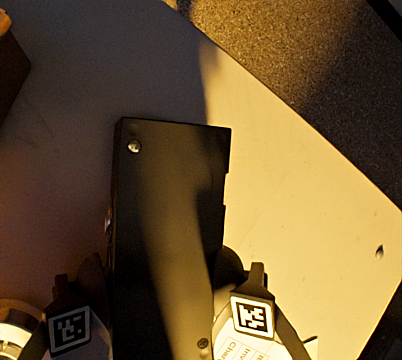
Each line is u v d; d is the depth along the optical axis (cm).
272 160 22.2
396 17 115.8
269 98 21.9
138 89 18.9
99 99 18.1
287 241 23.1
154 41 19.0
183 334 16.6
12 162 16.7
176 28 19.4
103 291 14.8
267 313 13.3
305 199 23.4
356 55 117.2
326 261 24.5
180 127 15.9
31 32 16.5
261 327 13.7
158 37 19.0
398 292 134.5
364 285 26.2
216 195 16.7
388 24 121.5
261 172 22.0
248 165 21.6
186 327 16.6
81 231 18.2
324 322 25.0
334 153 24.1
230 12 98.7
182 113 19.9
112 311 15.2
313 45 110.1
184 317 16.5
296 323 24.0
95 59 17.9
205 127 16.3
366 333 26.9
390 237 26.9
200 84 20.1
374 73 120.9
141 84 18.9
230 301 14.1
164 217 15.9
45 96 17.1
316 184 23.7
